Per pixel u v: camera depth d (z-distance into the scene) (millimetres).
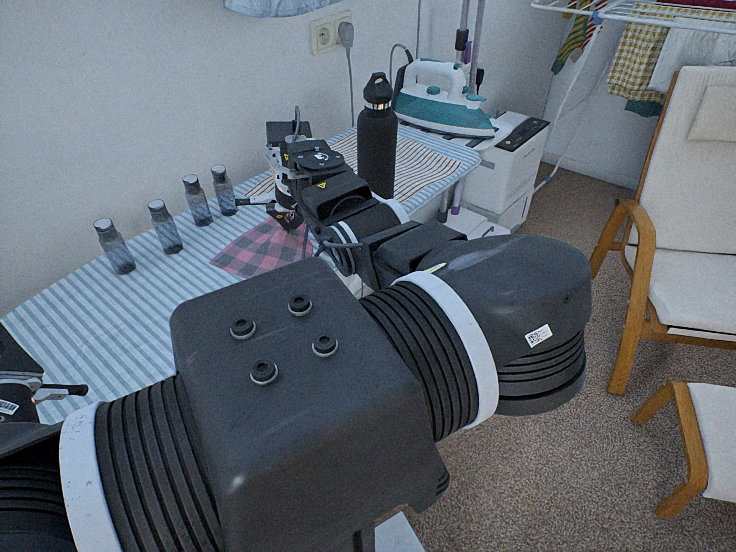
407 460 241
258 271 804
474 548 1269
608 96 2406
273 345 218
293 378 204
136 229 1053
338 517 239
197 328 228
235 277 796
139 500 195
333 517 236
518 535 1291
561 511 1335
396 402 199
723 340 1428
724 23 1577
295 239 834
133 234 1053
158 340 695
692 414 1251
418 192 981
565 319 266
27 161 842
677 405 1268
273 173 964
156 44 919
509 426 1529
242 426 188
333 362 210
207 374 207
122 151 956
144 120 963
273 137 688
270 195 733
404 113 1270
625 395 1607
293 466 186
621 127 2441
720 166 1591
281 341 220
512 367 280
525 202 2190
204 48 994
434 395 244
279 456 181
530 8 2003
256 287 249
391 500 263
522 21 1999
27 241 898
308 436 185
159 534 195
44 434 216
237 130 1142
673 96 1533
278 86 1178
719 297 1484
